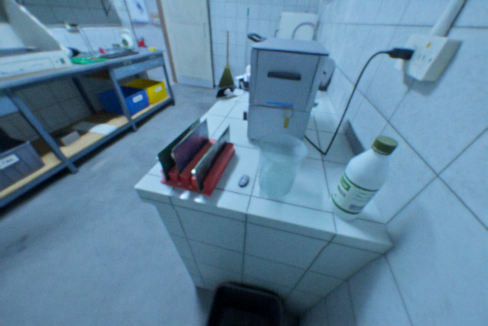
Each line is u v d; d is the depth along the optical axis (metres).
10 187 1.205
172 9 2.907
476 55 0.260
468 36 0.277
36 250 1.051
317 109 0.887
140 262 1.028
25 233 1.126
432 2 0.365
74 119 1.956
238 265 0.619
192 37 3.090
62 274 0.963
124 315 0.846
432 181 0.295
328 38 1.370
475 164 0.237
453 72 0.292
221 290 0.742
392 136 0.416
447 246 0.254
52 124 1.773
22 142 1.272
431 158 0.304
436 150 0.298
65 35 1.753
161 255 1.064
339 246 0.393
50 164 1.400
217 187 0.446
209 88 3.591
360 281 0.441
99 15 2.023
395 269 0.340
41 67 1.259
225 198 0.421
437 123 0.305
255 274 0.637
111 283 0.942
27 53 1.230
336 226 0.377
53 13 1.639
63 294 0.896
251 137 0.606
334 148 0.615
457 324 0.226
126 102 1.986
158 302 0.890
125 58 1.806
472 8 0.279
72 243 1.092
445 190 0.271
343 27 1.001
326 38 1.452
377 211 0.413
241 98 0.955
